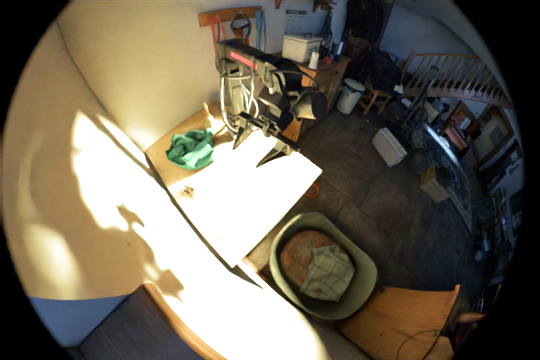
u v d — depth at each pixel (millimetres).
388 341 288
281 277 898
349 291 843
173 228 390
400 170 1401
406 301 420
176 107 732
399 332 284
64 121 110
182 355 67
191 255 347
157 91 577
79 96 189
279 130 326
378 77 1265
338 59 883
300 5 655
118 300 82
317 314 655
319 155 1466
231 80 454
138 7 195
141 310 86
